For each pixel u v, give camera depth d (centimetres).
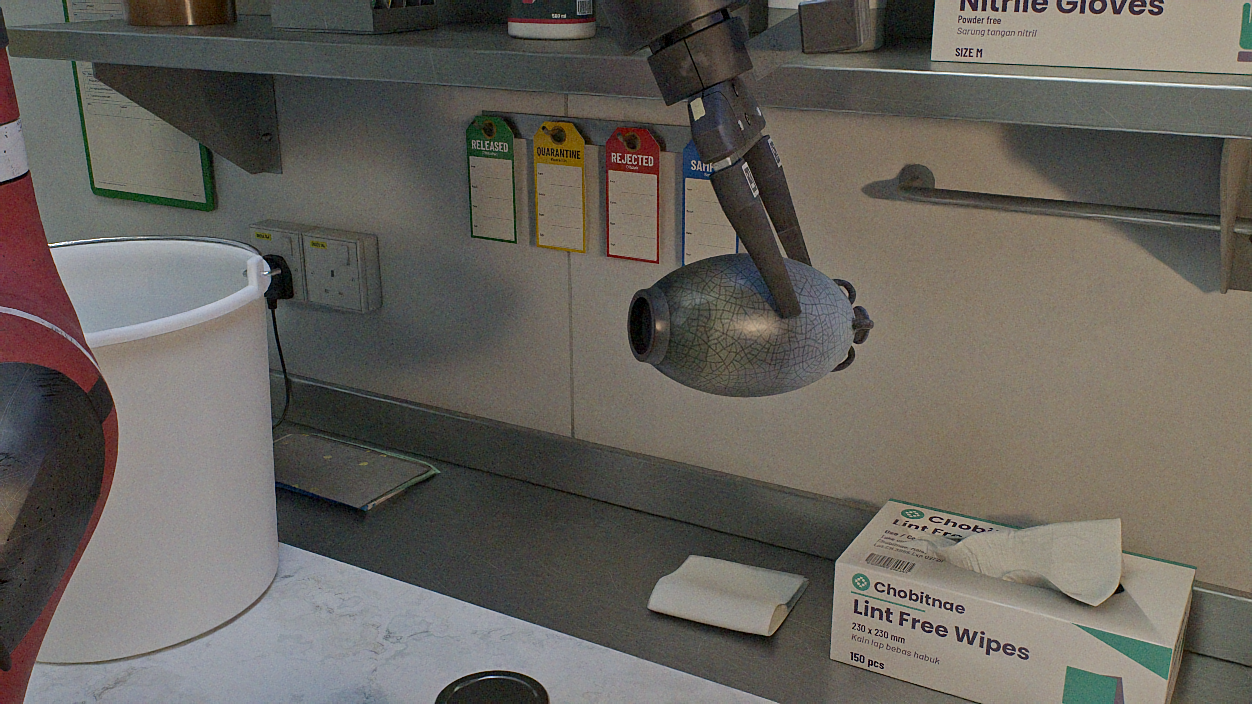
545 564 114.6
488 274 131.3
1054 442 104.7
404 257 136.8
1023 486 107.3
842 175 107.6
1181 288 95.9
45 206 168.0
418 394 141.8
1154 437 100.3
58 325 63.2
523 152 124.4
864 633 96.8
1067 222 98.9
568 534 120.3
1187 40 73.6
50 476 53.8
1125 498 103.0
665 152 116.0
